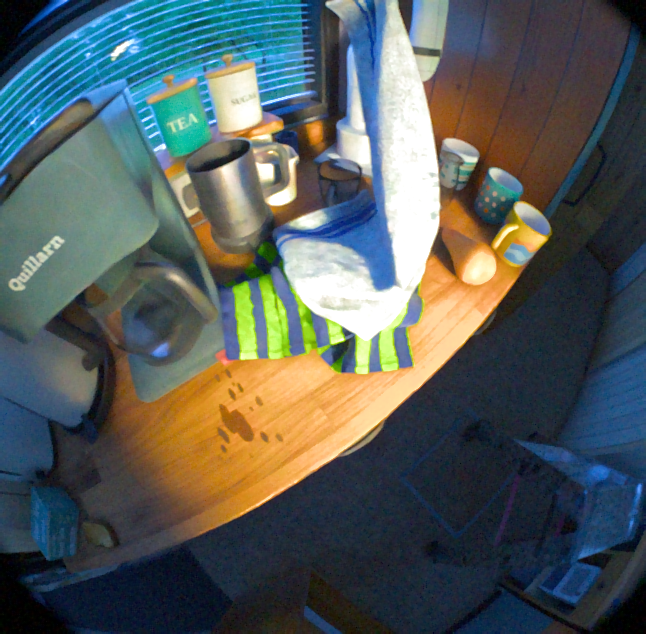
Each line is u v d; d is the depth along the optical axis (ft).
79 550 0.403
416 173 0.628
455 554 1.992
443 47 1.002
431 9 0.528
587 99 0.526
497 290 1.176
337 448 0.852
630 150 0.787
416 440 3.401
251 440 0.859
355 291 0.848
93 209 0.295
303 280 0.862
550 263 2.365
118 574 1.642
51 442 0.659
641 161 0.730
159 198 0.788
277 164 1.181
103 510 0.599
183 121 0.909
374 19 0.422
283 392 0.953
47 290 0.300
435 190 0.681
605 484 1.195
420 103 0.515
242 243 1.185
